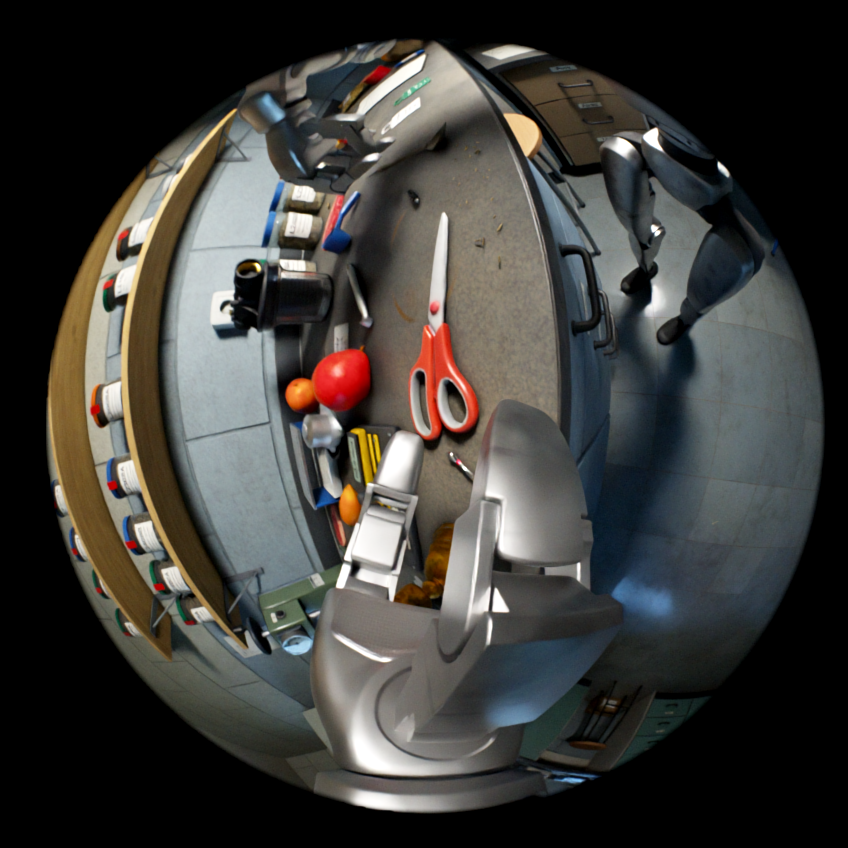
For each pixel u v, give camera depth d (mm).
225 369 418
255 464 495
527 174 106
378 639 55
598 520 877
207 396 391
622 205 218
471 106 84
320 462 488
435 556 207
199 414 379
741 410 344
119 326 149
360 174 129
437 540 225
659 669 406
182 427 346
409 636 59
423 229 183
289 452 547
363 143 102
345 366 248
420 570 278
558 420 141
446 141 127
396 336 242
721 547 381
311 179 123
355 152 127
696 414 517
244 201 307
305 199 328
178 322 298
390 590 89
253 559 476
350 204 248
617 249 587
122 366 129
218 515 414
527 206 112
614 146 95
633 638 653
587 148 320
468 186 136
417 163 162
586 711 618
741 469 348
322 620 57
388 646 53
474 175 128
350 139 94
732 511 366
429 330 196
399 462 117
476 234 148
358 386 259
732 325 310
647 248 343
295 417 552
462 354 186
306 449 581
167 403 310
